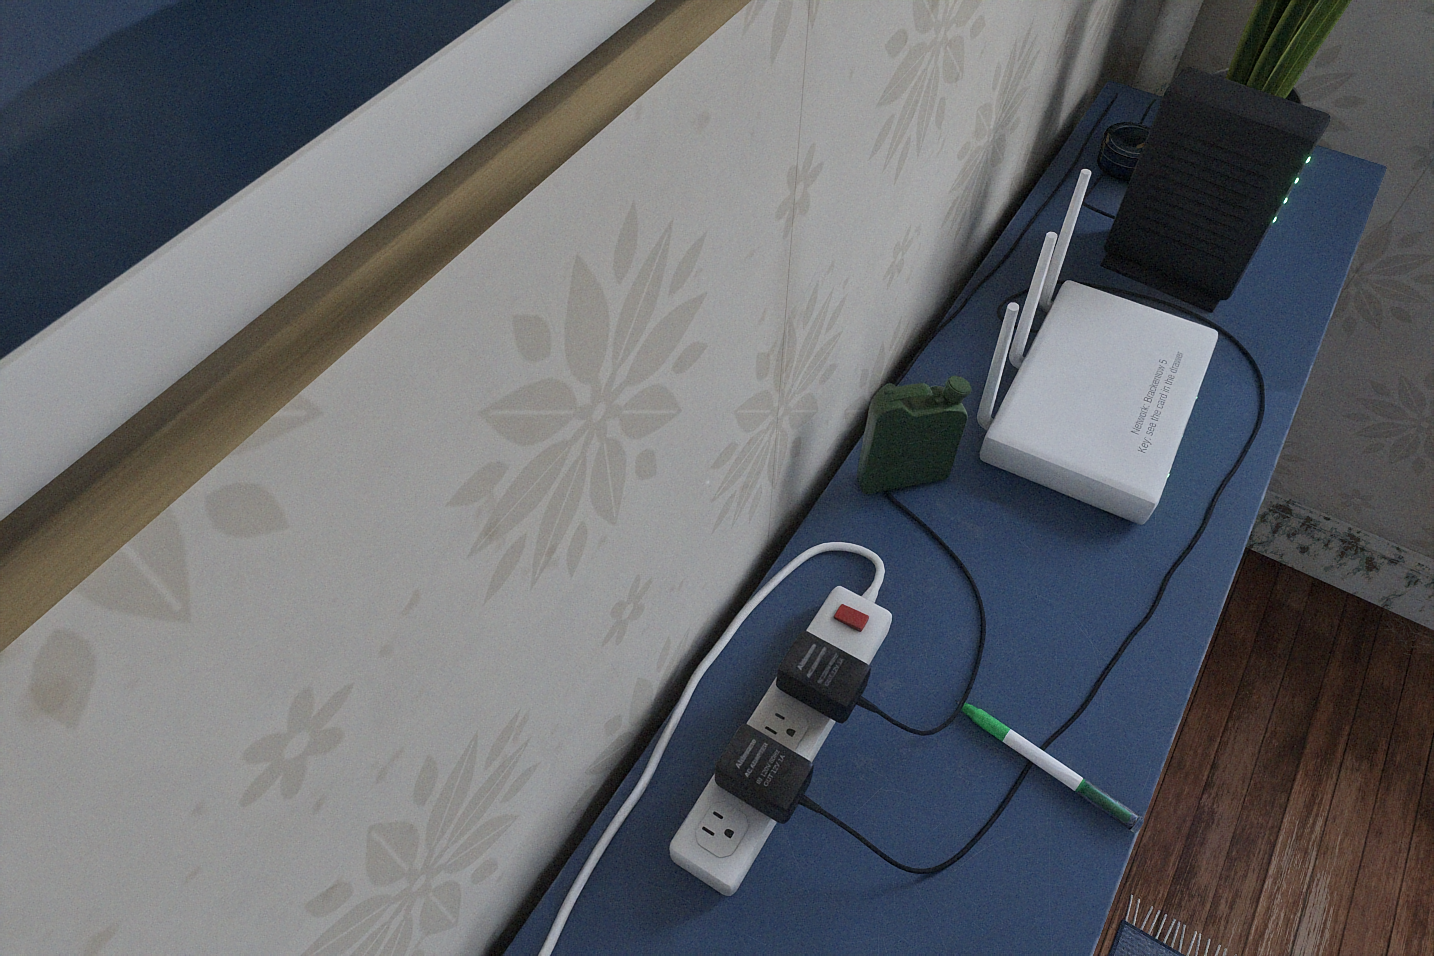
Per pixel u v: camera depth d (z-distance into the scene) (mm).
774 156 527
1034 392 898
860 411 957
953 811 717
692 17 366
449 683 469
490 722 529
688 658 812
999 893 684
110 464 236
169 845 343
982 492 882
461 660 470
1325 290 1032
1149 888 1470
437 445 377
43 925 307
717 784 690
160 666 302
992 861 697
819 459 900
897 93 651
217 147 233
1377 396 1491
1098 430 872
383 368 331
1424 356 1410
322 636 367
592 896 684
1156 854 1498
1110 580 829
